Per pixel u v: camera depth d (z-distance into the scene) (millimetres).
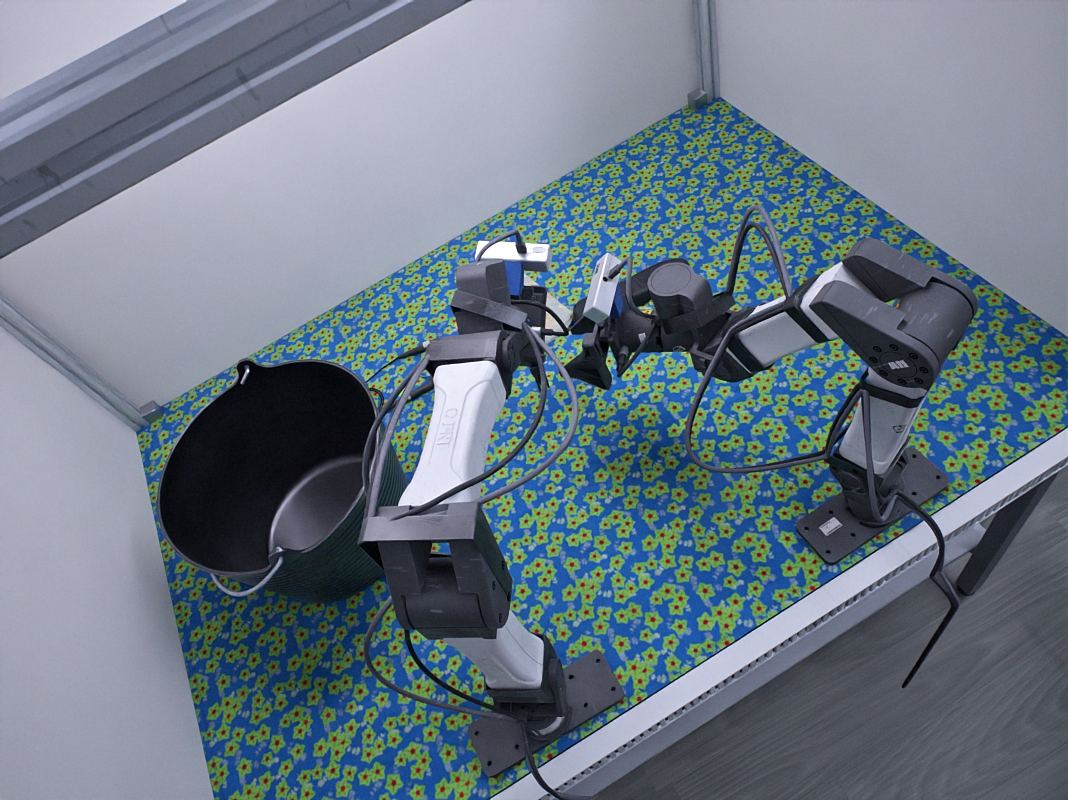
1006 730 1495
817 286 739
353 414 1170
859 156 1254
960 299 678
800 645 1467
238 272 1344
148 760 927
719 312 915
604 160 1528
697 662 949
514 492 1154
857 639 1658
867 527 977
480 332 827
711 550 1024
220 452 1142
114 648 991
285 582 983
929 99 1055
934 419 1045
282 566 924
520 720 877
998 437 1007
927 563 1490
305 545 1194
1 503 938
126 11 1002
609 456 1146
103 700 911
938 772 1487
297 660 1092
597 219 1438
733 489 1065
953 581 1673
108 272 1234
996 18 897
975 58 952
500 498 1154
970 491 981
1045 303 1064
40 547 963
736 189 1387
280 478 1239
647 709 936
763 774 1563
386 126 1285
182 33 225
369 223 1400
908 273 691
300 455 1243
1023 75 905
